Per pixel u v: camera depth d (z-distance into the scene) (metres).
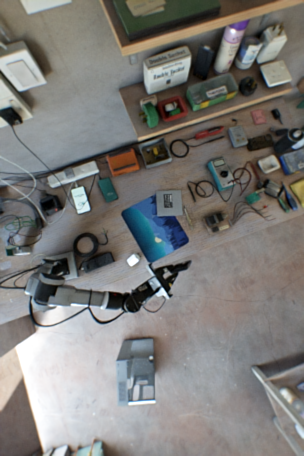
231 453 1.582
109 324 1.716
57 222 0.931
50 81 0.546
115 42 0.508
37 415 1.613
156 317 1.726
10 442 1.585
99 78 0.588
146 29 0.364
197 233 0.927
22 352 1.680
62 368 1.664
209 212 0.942
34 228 0.926
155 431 1.602
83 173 0.936
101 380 1.653
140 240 0.919
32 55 0.471
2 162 0.790
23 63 0.450
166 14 0.368
